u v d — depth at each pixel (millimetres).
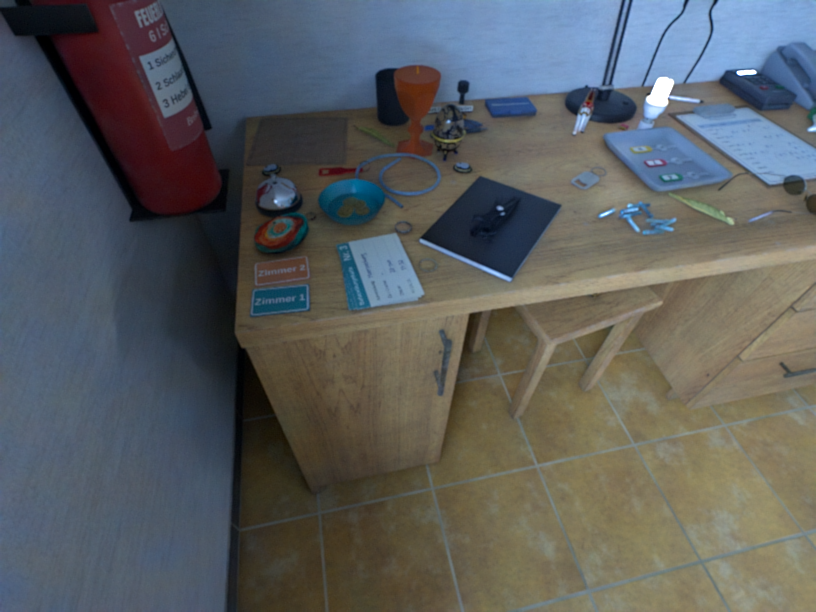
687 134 1001
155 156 691
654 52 1116
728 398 1320
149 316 806
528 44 1047
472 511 1173
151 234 870
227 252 1322
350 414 889
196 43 904
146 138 668
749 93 1107
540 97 1114
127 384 690
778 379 1285
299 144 937
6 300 465
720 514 1181
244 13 883
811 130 1021
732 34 1136
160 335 841
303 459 1006
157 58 617
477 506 1182
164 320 871
